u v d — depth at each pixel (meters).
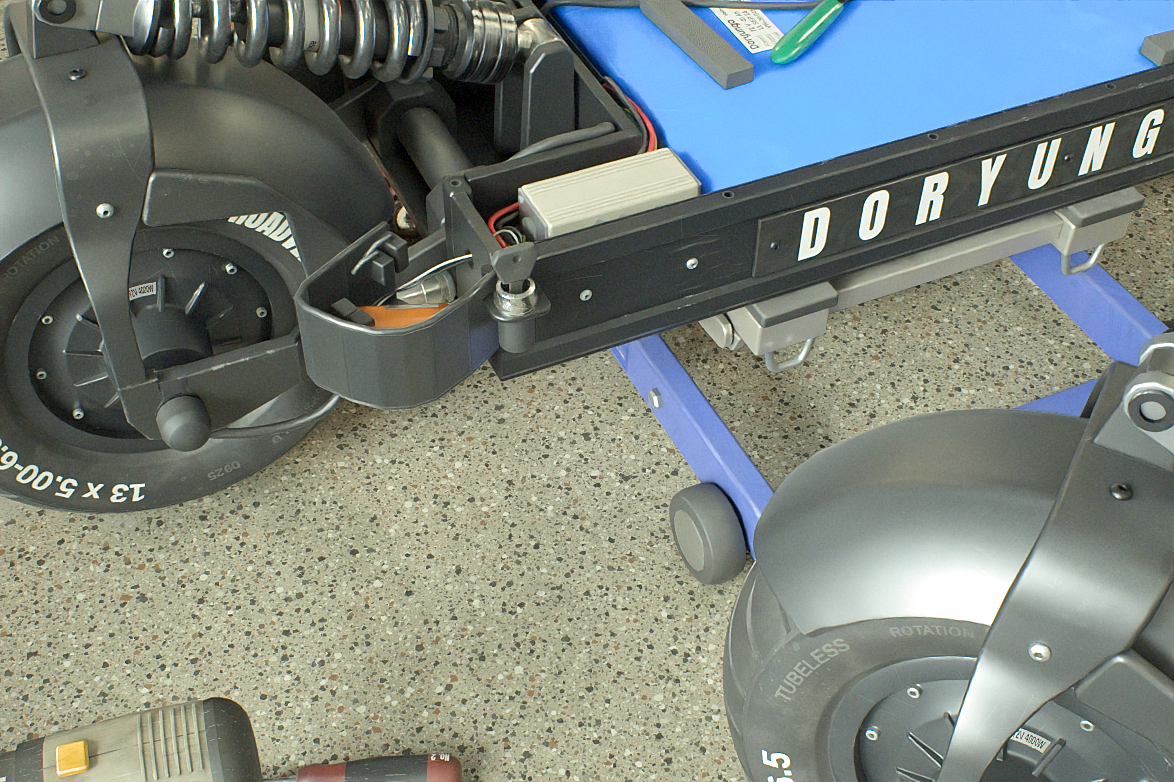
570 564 1.053
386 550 1.059
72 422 0.963
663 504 1.094
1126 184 1.052
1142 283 1.279
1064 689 0.632
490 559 1.055
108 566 1.045
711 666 0.994
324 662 0.991
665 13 1.038
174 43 0.839
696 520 1.003
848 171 0.914
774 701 0.758
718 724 0.962
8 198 0.823
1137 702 0.615
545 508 1.089
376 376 0.833
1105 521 0.612
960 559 0.657
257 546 1.060
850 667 0.724
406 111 1.030
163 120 0.845
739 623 0.774
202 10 0.857
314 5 0.881
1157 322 1.121
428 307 0.848
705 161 0.936
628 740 0.952
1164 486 0.631
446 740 0.950
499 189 0.915
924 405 1.170
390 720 0.960
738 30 1.045
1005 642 0.634
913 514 0.674
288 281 0.956
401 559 1.054
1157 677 0.607
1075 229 1.051
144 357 0.900
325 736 0.951
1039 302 1.259
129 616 1.015
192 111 0.854
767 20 1.055
